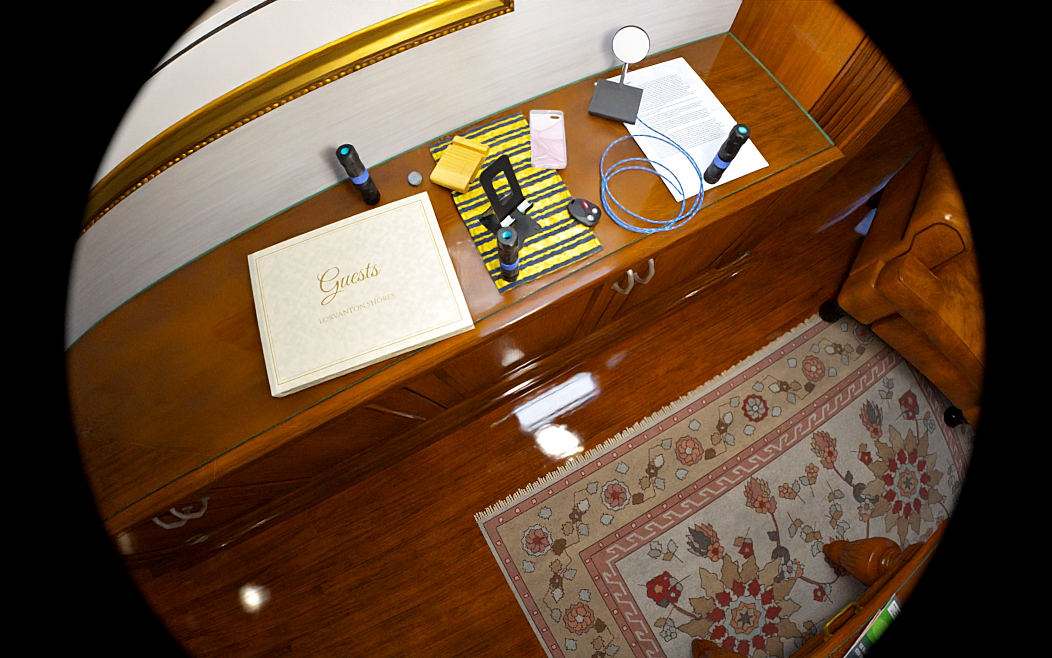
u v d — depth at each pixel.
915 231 0.979
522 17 0.564
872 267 1.151
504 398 1.197
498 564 1.209
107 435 0.569
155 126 0.400
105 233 0.493
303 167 0.616
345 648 1.139
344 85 0.528
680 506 1.249
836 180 1.577
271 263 0.616
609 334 1.226
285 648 1.132
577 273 0.635
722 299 1.433
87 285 0.539
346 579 1.194
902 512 1.228
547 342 0.995
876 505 1.238
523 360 1.050
